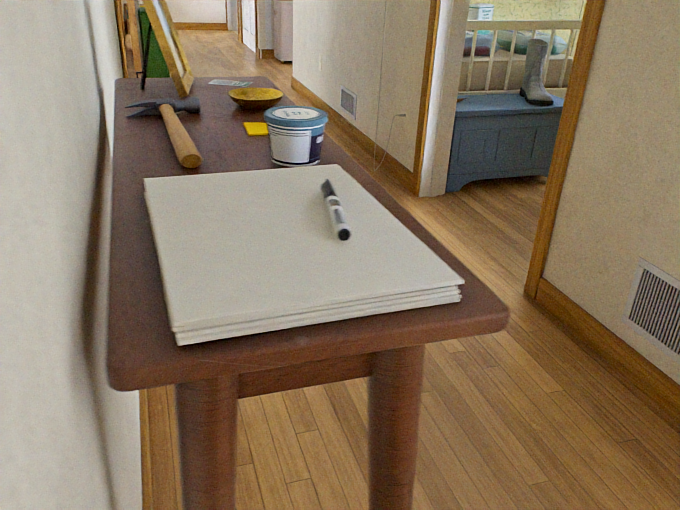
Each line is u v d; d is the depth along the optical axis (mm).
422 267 560
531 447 1447
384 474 666
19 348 309
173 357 465
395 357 595
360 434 1460
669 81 1478
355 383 1629
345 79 3731
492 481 1349
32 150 406
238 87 1342
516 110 2855
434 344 1806
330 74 4008
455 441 1453
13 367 293
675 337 1537
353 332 505
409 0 2775
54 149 505
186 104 1107
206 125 1055
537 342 1838
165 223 625
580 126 1784
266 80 1424
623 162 1640
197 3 7774
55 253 451
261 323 494
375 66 3245
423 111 2713
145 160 875
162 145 942
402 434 640
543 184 3109
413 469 679
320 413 1520
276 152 874
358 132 3564
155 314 517
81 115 774
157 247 599
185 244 584
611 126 1669
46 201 437
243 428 1463
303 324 504
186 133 935
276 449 1406
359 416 1515
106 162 1166
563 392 1633
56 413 390
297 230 623
